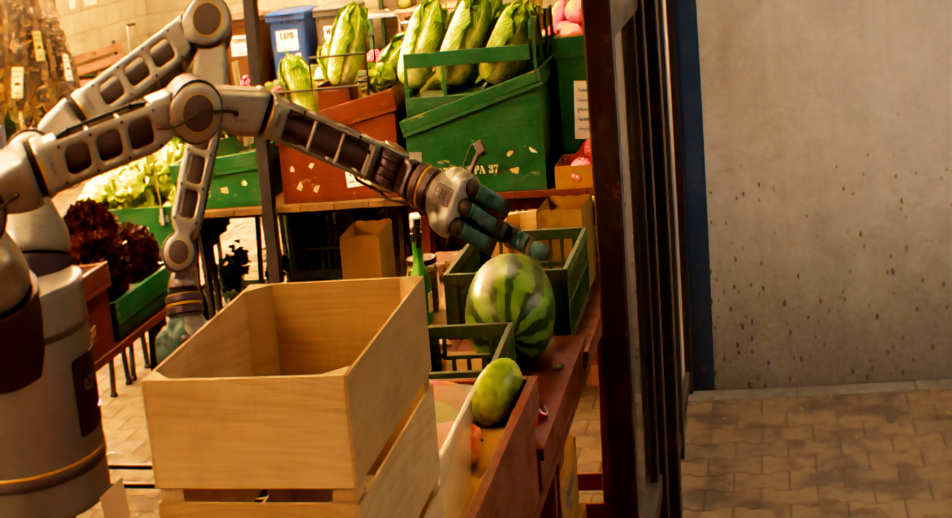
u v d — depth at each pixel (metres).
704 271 5.673
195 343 1.745
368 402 1.618
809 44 5.409
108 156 2.671
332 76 5.609
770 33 5.432
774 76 5.462
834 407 5.414
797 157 5.507
